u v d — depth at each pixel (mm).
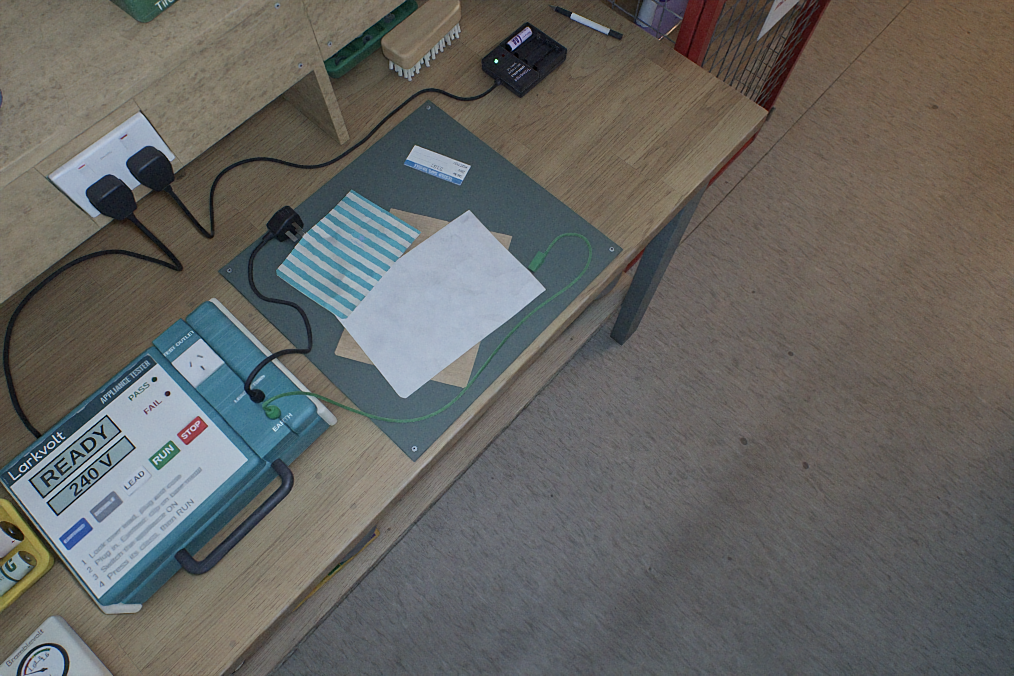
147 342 875
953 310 1883
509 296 893
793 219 1994
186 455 730
